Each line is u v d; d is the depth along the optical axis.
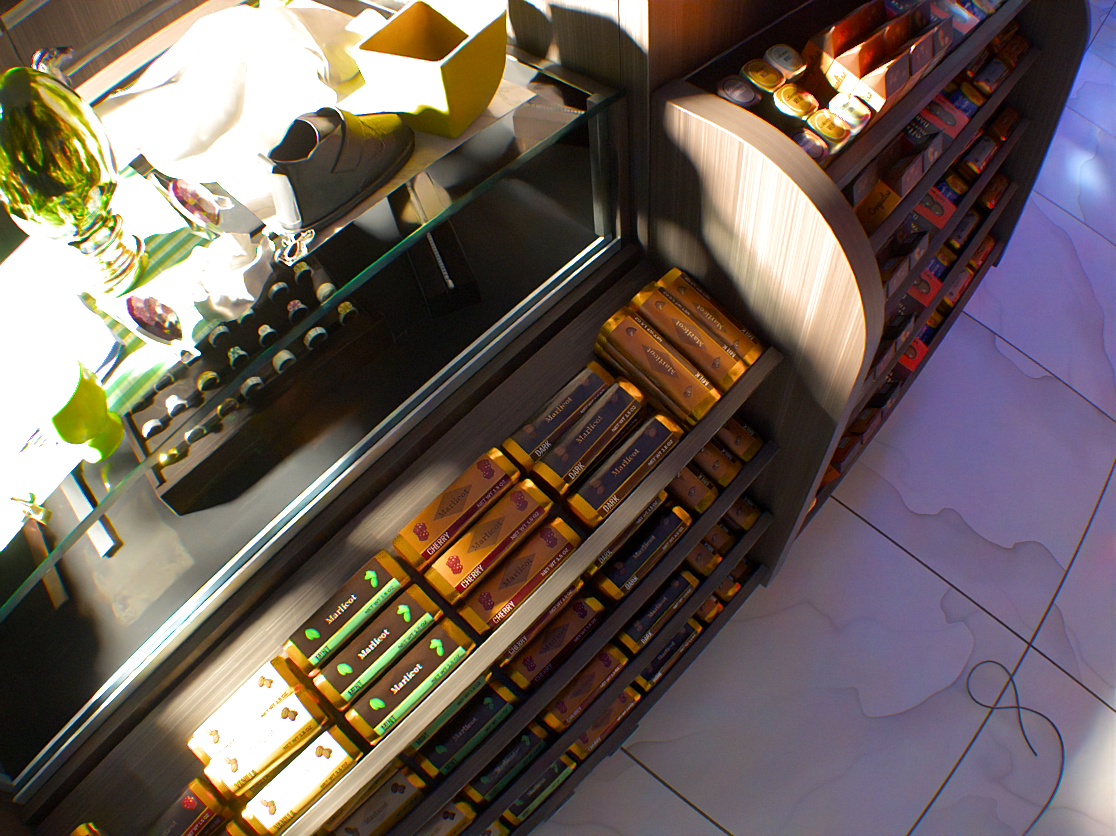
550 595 0.598
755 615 1.328
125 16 1.418
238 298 0.494
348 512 0.630
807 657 1.279
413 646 0.578
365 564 0.587
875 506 1.425
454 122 0.544
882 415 1.113
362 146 0.512
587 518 0.628
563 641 0.735
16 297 0.529
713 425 0.673
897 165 0.760
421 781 0.664
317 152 0.482
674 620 0.875
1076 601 1.276
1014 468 1.445
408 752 0.657
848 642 1.287
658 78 0.596
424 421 0.664
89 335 0.486
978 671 1.230
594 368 0.697
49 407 0.411
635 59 0.579
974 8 0.801
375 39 0.525
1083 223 1.829
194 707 0.547
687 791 1.168
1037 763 1.118
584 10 0.576
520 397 0.693
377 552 0.624
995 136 1.106
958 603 1.305
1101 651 1.213
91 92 0.710
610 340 0.676
